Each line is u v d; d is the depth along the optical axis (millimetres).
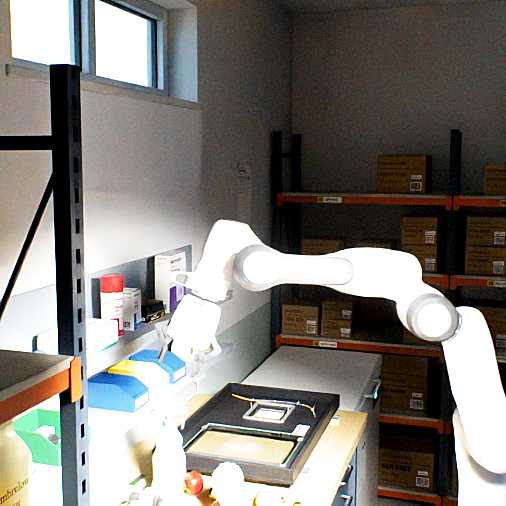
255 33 3554
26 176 1817
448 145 4009
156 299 2383
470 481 1649
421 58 4005
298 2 3900
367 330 4048
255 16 3543
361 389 3144
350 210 4228
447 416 3715
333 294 4318
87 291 2095
